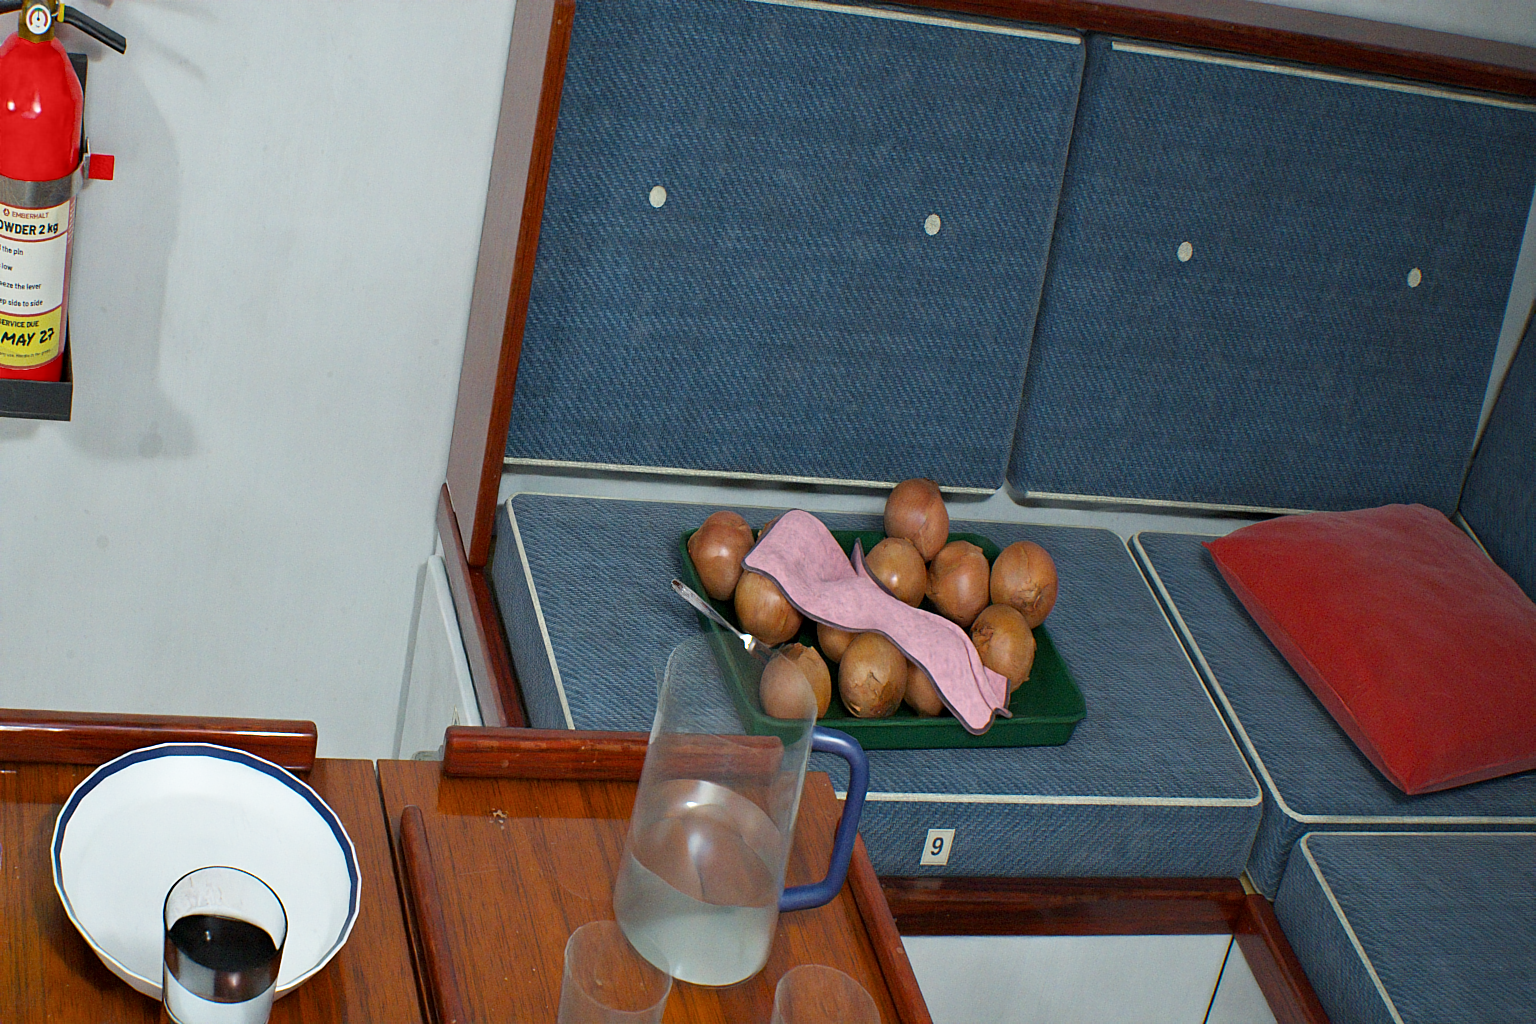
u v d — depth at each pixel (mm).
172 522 2825
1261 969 2573
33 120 2443
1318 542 2790
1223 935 2638
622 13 2597
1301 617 2735
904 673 2525
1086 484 2932
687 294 2725
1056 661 2641
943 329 2815
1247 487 2990
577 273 2686
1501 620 2723
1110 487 2942
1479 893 2560
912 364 2821
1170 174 2817
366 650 2957
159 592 2861
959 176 2754
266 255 2707
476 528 2734
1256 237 2873
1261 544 2809
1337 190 2878
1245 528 2845
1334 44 2796
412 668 2926
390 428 2834
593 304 2703
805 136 2694
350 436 2827
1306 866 2557
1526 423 2997
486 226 2726
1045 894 2547
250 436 2799
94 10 2544
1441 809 2660
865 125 2706
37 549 2802
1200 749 2647
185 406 2765
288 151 2660
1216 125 2809
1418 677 2641
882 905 1841
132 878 1728
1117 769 2590
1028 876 2572
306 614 2917
